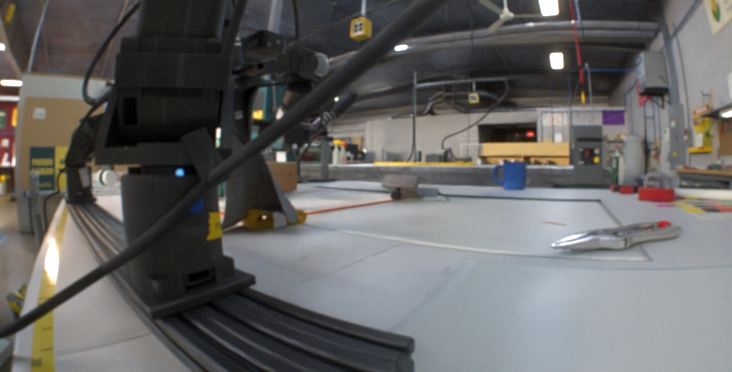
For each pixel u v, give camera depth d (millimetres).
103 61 5435
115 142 122
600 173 1843
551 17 5898
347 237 362
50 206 2021
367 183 1301
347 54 7435
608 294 168
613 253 253
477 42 6199
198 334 96
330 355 96
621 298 158
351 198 729
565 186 2060
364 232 389
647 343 102
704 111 2749
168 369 84
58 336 61
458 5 6041
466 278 228
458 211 561
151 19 105
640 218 405
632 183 5802
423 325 156
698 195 533
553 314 155
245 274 152
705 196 516
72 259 150
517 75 10952
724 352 68
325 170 1396
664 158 4614
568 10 5389
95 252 165
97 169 2690
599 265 229
